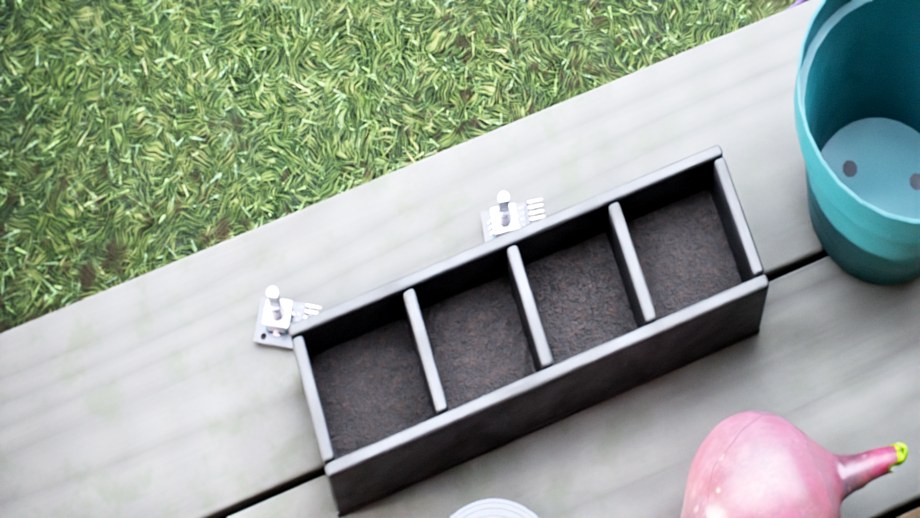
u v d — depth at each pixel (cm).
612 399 92.2
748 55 98.6
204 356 92.9
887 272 92.1
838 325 93.5
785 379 92.6
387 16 196.0
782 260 94.7
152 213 188.4
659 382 92.5
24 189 189.3
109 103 192.5
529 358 90.4
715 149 91.2
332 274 94.4
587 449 91.4
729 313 89.6
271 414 91.9
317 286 94.2
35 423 91.7
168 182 189.6
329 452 86.0
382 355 90.4
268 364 92.8
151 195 189.1
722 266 92.0
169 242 187.4
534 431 91.5
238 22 195.7
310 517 90.2
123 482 90.7
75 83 193.3
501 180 96.1
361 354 90.4
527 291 88.7
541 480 90.8
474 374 90.1
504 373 90.1
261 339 92.8
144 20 195.7
